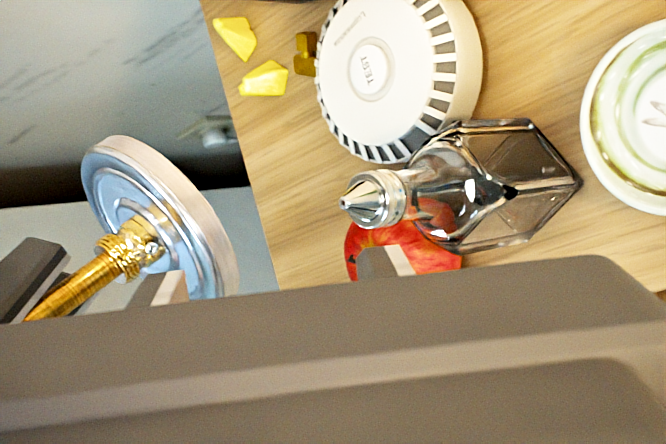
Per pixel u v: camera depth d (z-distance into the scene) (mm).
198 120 1386
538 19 522
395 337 103
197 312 115
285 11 663
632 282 112
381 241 538
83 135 1308
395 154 561
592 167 483
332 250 655
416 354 99
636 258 496
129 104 1229
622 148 483
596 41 499
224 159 1683
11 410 97
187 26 1022
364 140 567
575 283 112
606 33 495
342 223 645
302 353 101
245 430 92
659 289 490
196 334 109
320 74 588
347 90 571
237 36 680
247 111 703
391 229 536
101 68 1076
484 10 546
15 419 97
